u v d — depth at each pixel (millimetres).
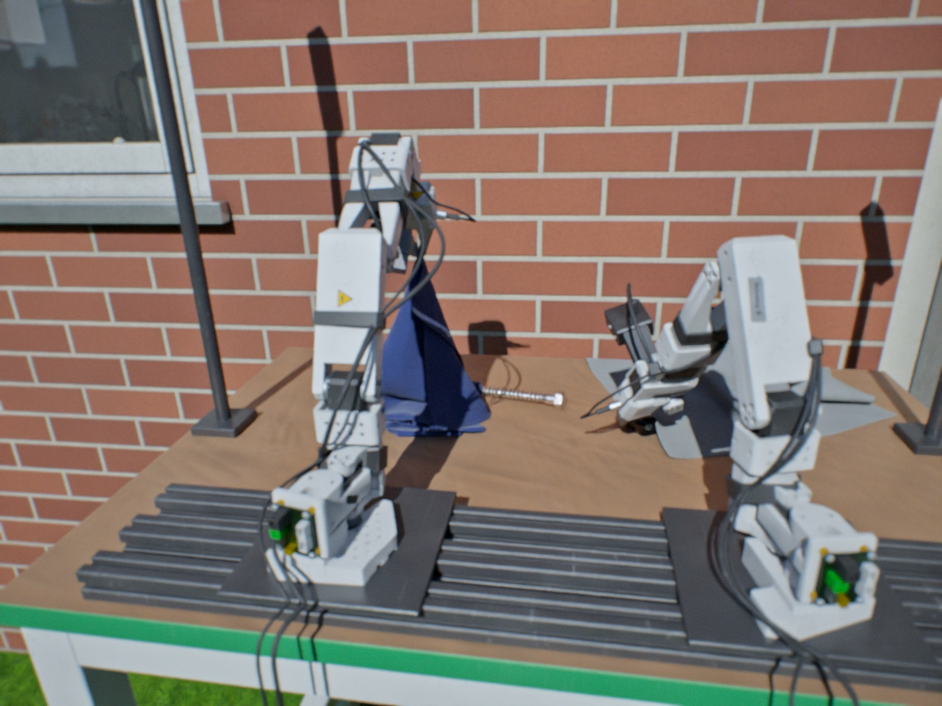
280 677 527
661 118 951
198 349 1200
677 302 1050
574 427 799
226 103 1026
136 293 1173
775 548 481
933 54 878
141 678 1505
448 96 979
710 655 454
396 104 993
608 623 460
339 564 493
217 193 1083
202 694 1461
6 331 1241
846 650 426
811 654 424
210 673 539
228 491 627
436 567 528
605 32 919
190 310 1172
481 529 570
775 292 477
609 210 1010
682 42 911
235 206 1087
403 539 543
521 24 930
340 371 534
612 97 950
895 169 936
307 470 533
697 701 454
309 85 999
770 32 893
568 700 486
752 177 965
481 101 975
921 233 963
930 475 683
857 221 969
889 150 928
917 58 882
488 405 862
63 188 1154
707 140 954
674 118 949
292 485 521
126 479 1337
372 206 599
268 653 504
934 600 474
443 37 949
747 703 448
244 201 1082
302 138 1031
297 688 529
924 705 427
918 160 928
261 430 808
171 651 536
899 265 984
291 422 827
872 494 653
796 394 476
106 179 1137
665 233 1012
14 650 1583
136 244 1137
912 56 882
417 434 781
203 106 1033
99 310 1197
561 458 731
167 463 737
